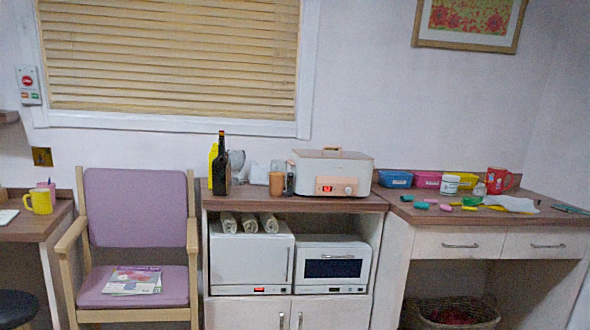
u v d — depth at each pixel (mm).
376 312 2326
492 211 2076
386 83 2329
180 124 2243
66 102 2263
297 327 2335
